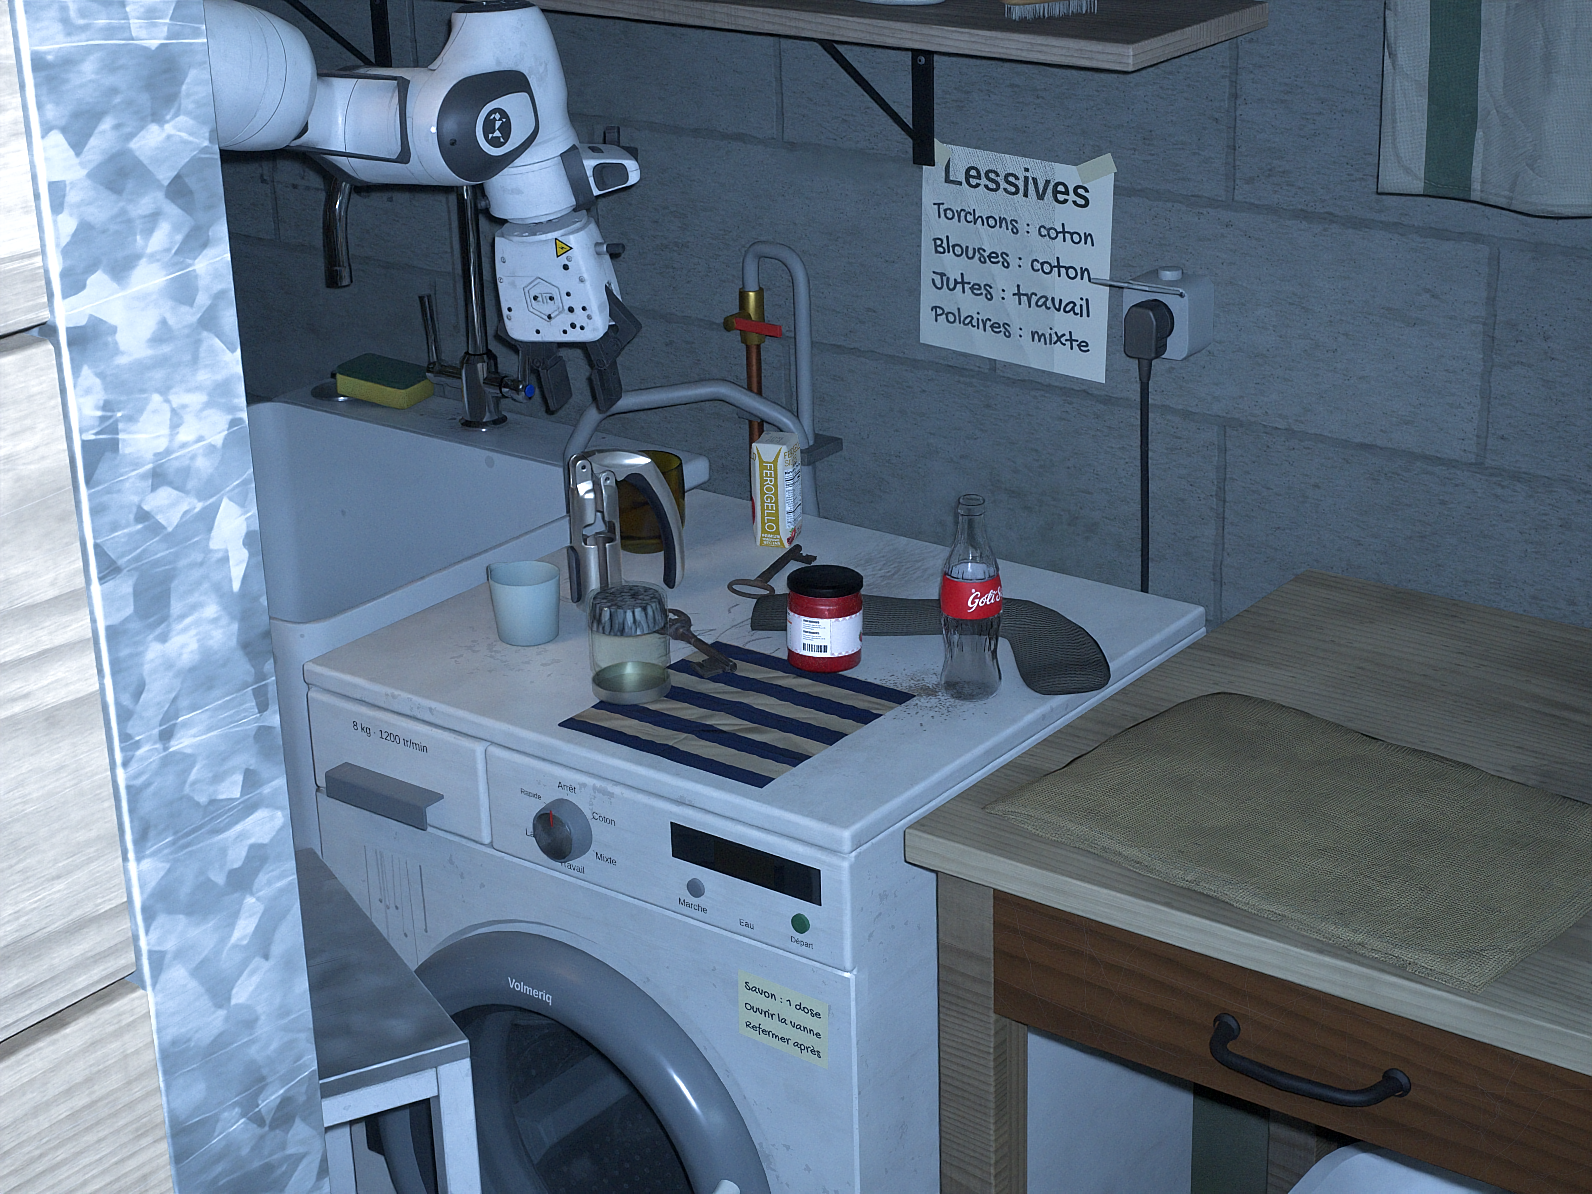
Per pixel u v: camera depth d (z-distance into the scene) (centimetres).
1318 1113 188.2
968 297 262.4
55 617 62.1
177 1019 67.3
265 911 69.0
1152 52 219.5
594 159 233.7
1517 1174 179.8
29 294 59.7
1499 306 229.4
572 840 223.8
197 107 62.0
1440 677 224.1
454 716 231.4
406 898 243.4
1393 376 237.5
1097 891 192.1
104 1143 66.3
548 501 288.6
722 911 218.4
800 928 213.0
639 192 284.0
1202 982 190.8
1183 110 242.0
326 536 311.6
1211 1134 276.4
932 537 274.4
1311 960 182.7
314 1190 72.5
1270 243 240.8
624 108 281.7
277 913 69.3
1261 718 214.3
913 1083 223.1
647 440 294.4
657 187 282.3
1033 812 199.9
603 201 287.5
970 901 202.4
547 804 225.6
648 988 228.6
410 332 311.8
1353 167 233.6
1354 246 235.9
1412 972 179.5
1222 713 215.8
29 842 62.8
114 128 60.3
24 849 62.7
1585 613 233.3
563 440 294.7
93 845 64.4
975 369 264.7
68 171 59.5
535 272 237.0
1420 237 231.9
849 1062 215.5
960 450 268.9
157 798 65.3
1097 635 242.3
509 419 302.1
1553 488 231.5
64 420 61.1
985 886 201.1
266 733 67.7
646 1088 224.1
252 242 323.7
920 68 257.1
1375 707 219.0
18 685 61.7
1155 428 254.1
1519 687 221.8
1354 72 230.9
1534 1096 177.1
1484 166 210.3
